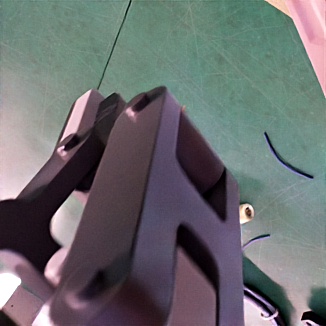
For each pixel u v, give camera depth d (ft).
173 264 0.216
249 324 1.599
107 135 0.388
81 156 0.344
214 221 0.281
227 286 0.252
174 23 1.017
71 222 1.646
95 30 1.111
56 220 1.679
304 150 1.080
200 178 0.331
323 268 1.288
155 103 0.314
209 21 0.981
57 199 0.329
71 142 0.354
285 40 0.937
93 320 0.176
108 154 0.297
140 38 1.076
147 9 1.021
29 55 1.245
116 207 0.234
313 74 0.957
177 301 0.203
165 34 1.043
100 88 1.217
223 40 0.995
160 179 0.248
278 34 0.935
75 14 1.105
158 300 0.192
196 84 1.092
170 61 1.082
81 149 0.345
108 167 0.280
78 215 1.602
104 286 0.187
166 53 1.073
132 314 0.181
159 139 0.272
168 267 0.211
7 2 1.162
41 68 1.257
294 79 0.982
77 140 0.358
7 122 1.457
